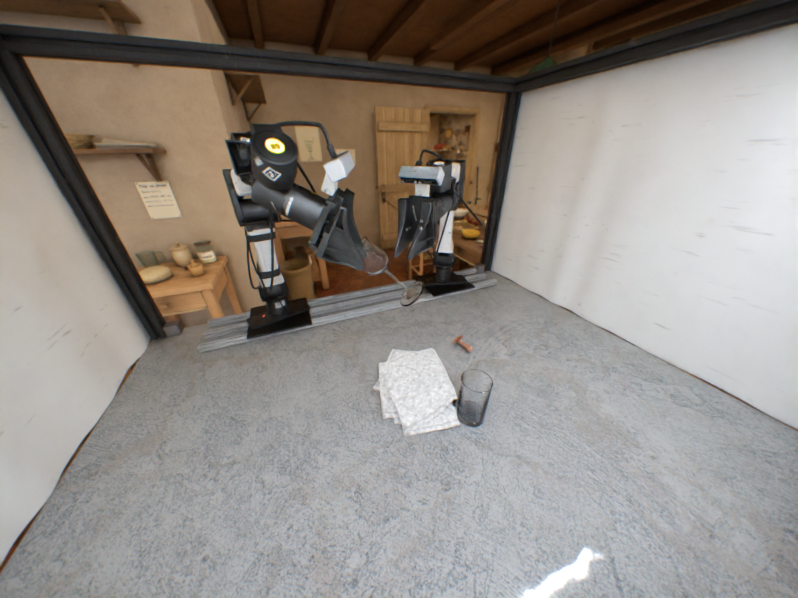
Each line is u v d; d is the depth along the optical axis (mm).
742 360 576
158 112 1447
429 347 770
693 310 632
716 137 543
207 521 405
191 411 585
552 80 785
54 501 430
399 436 527
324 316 929
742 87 500
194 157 1593
